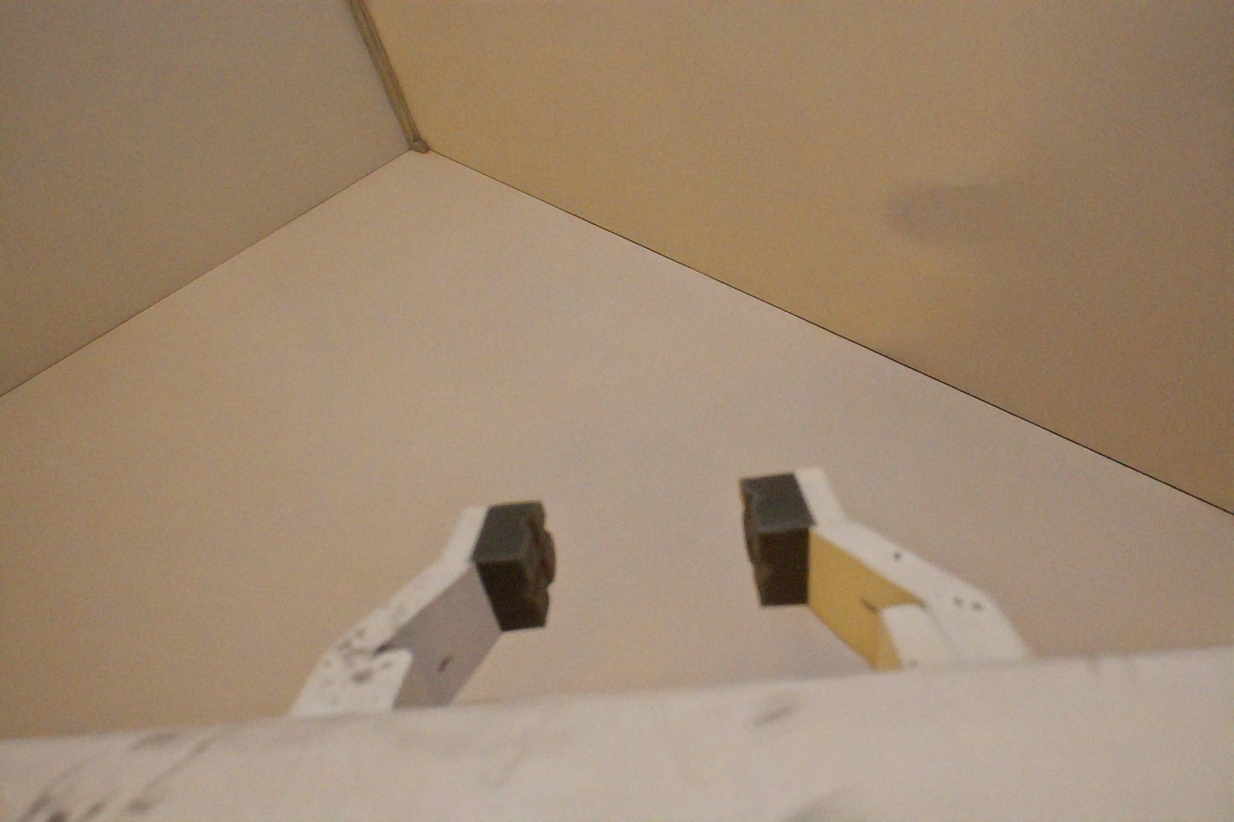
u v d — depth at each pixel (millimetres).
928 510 547
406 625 78
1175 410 486
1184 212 390
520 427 656
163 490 655
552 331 744
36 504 662
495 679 497
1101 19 353
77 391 769
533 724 54
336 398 713
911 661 61
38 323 772
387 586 558
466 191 963
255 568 584
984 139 441
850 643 85
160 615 564
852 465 584
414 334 767
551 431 648
